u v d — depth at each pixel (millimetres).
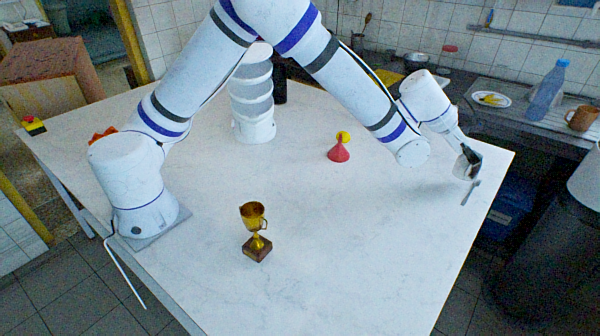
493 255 1866
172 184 1169
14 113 1972
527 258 1388
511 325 1539
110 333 1532
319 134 1433
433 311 781
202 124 1514
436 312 779
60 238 1999
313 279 853
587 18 1498
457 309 1609
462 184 1153
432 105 949
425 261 895
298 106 1652
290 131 1456
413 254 914
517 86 1747
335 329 748
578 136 1334
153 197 920
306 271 873
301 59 714
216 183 1171
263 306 795
